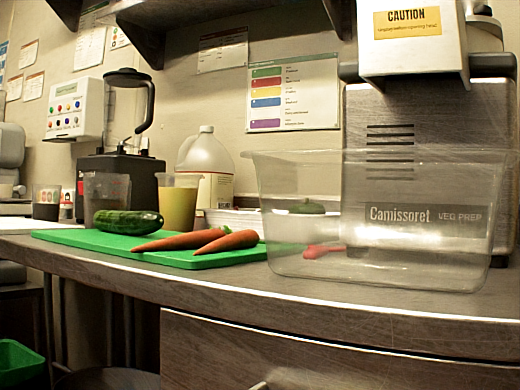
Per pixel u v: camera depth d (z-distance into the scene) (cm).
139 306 159.9
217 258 60.1
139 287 55.2
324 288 47.6
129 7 131.5
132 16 139.2
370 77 62.9
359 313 39.7
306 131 125.3
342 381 41.1
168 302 52.4
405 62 56.8
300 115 125.7
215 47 142.8
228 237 68.6
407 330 37.2
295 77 126.7
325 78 121.6
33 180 203.1
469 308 36.9
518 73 93.2
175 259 58.2
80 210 127.3
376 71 59.2
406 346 37.1
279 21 130.6
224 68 140.5
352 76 72.7
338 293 45.0
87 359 178.3
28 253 70.8
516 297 40.0
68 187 185.7
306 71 124.8
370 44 59.6
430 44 54.8
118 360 166.8
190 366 51.5
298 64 126.2
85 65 181.7
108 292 158.1
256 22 135.1
